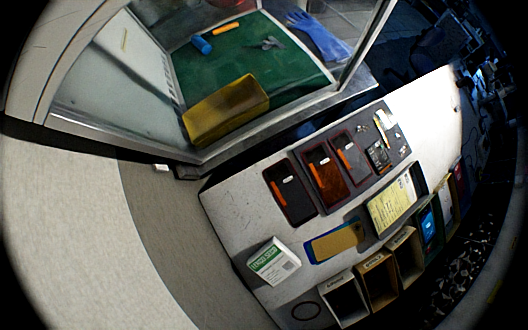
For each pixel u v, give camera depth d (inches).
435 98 13.38
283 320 13.07
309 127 40.26
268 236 14.48
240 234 14.78
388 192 13.29
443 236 10.84
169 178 12.34
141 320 3.44
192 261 9.56
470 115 11.72
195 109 14.43
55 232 2.11
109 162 6.59
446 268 7.58
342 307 12.23
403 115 13.98
